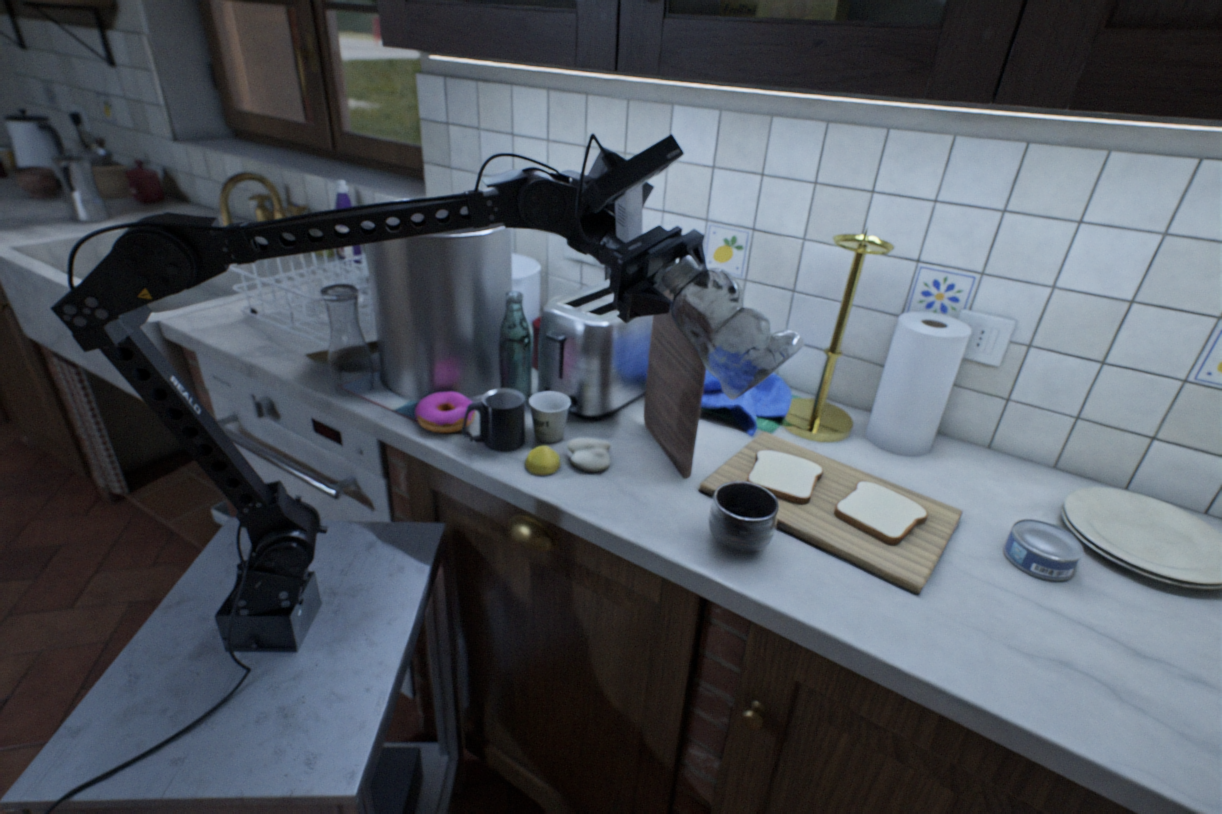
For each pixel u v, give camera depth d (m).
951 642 0.807
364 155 2.055
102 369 1.719
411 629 0.970
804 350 1.333
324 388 1.261
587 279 1.561
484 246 1.140
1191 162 0.931
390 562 1.081
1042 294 1.080
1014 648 0.806
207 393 1.574
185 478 2.292
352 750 0.803
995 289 1.112
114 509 2.285
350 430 1.268
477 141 1.584
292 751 0.798
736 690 0.979
